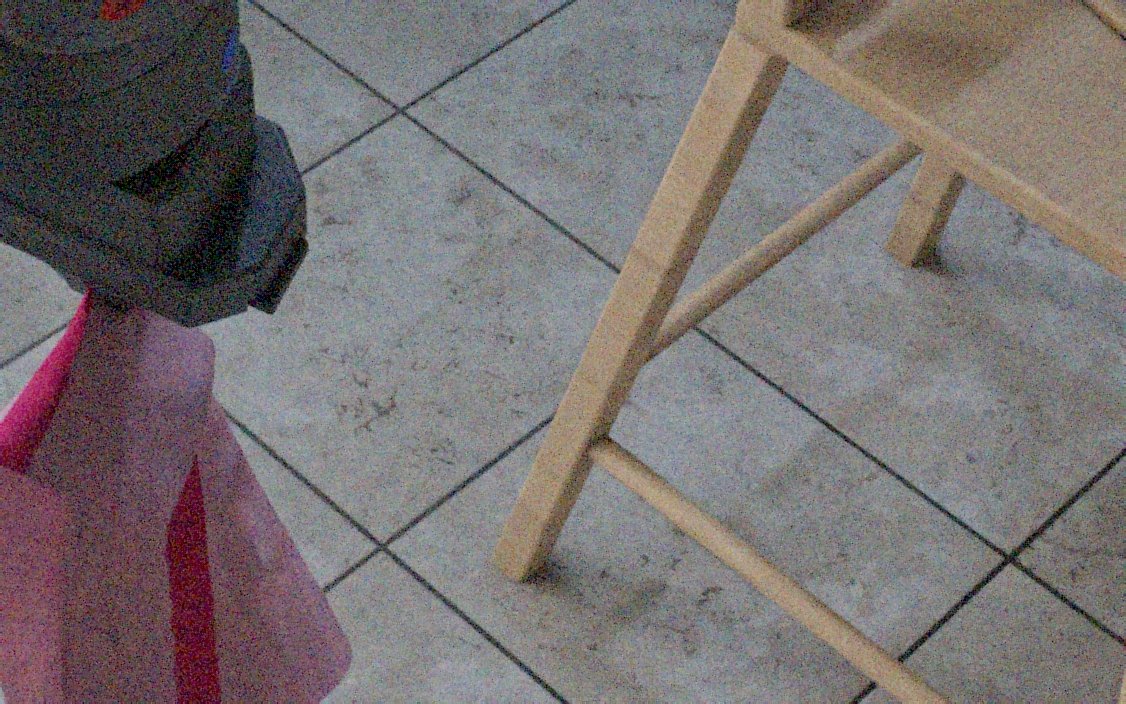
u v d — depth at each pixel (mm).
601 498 1817
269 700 844
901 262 1996
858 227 2020
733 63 1364
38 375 692
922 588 1777
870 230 2018
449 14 2171
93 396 689
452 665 1712
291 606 848
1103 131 1286
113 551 761
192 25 535
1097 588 1786
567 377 1895
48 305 1916
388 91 2100
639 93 2115
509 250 1982
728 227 2012
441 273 1961
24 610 746
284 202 630
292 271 643
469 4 2181
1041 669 1736
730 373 1906
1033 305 1971
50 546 743
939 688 1720
